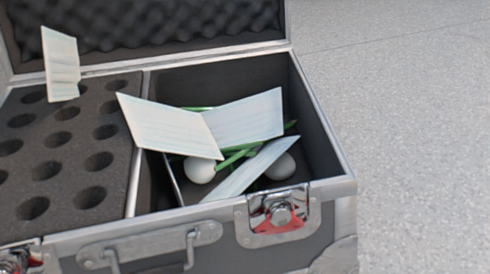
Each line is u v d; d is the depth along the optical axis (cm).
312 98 70.2
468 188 74.6
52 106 70.1
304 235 56.2
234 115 80.7
